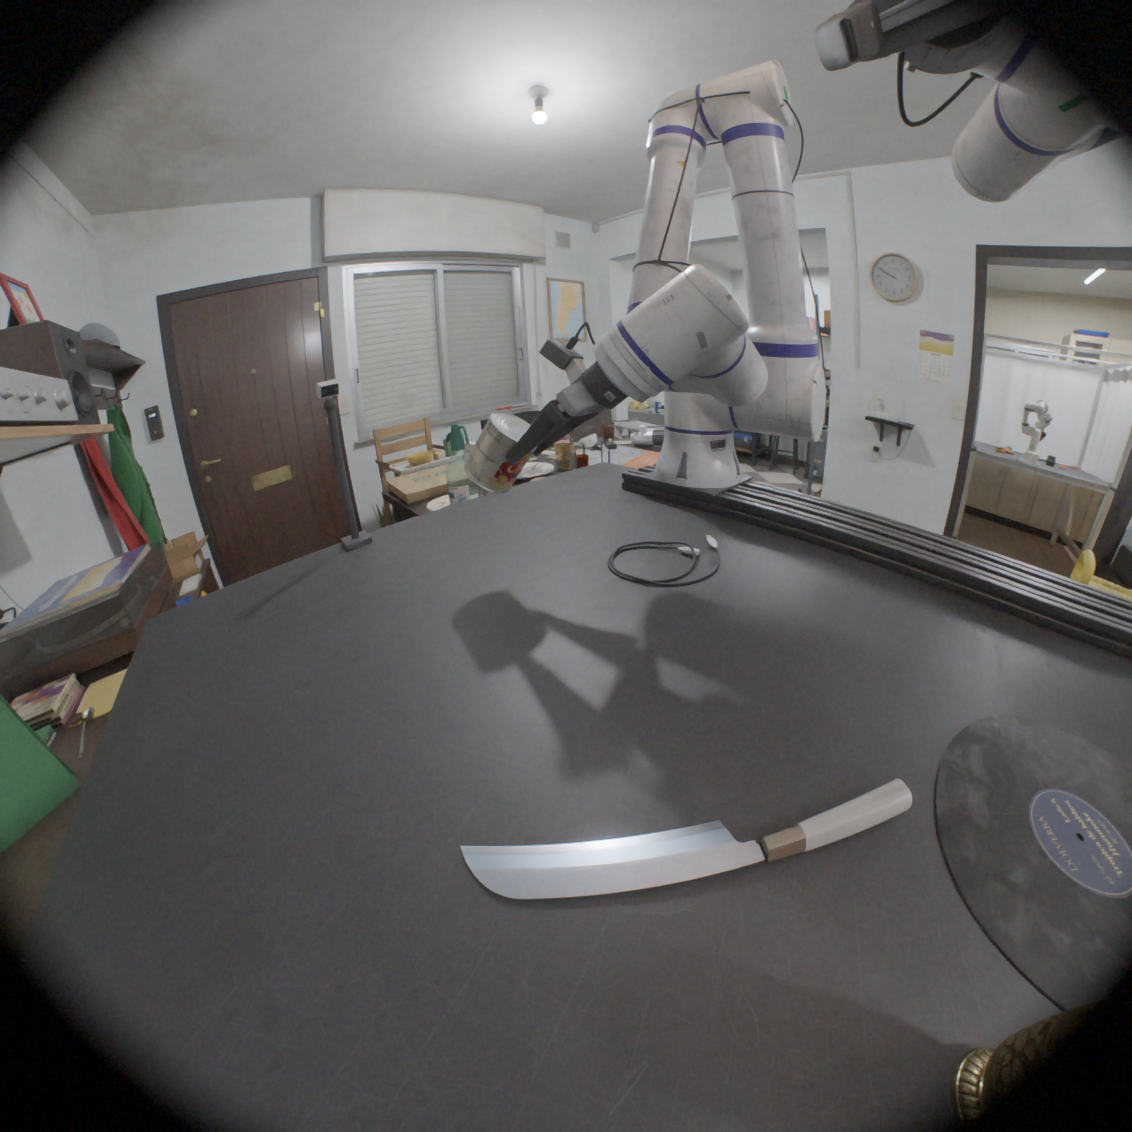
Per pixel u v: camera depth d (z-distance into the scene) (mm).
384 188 1703
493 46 745
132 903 137
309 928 166
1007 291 2247
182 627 506
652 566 642
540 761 328
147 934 124
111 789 215
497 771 318
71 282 726
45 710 319
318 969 142
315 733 343
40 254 542
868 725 310
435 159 1505
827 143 1188
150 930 127
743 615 505
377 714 376
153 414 1382
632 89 1026
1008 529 2726
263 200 1354
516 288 2765
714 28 650
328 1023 114
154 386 1354
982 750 237
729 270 4366
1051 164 133
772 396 672
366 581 644
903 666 370
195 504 1723
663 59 827
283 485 2109
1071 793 163
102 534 926
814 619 479
